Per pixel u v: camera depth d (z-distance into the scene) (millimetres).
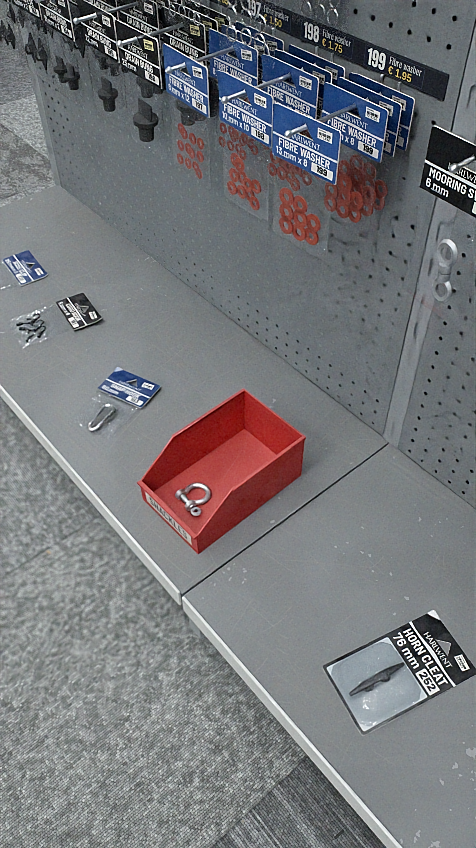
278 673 848
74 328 1251
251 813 883
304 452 1074
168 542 970
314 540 971
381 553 957
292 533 978
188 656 1017
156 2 940
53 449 1076
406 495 1020
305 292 1064
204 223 1190
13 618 1058
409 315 913
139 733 947
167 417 1122
